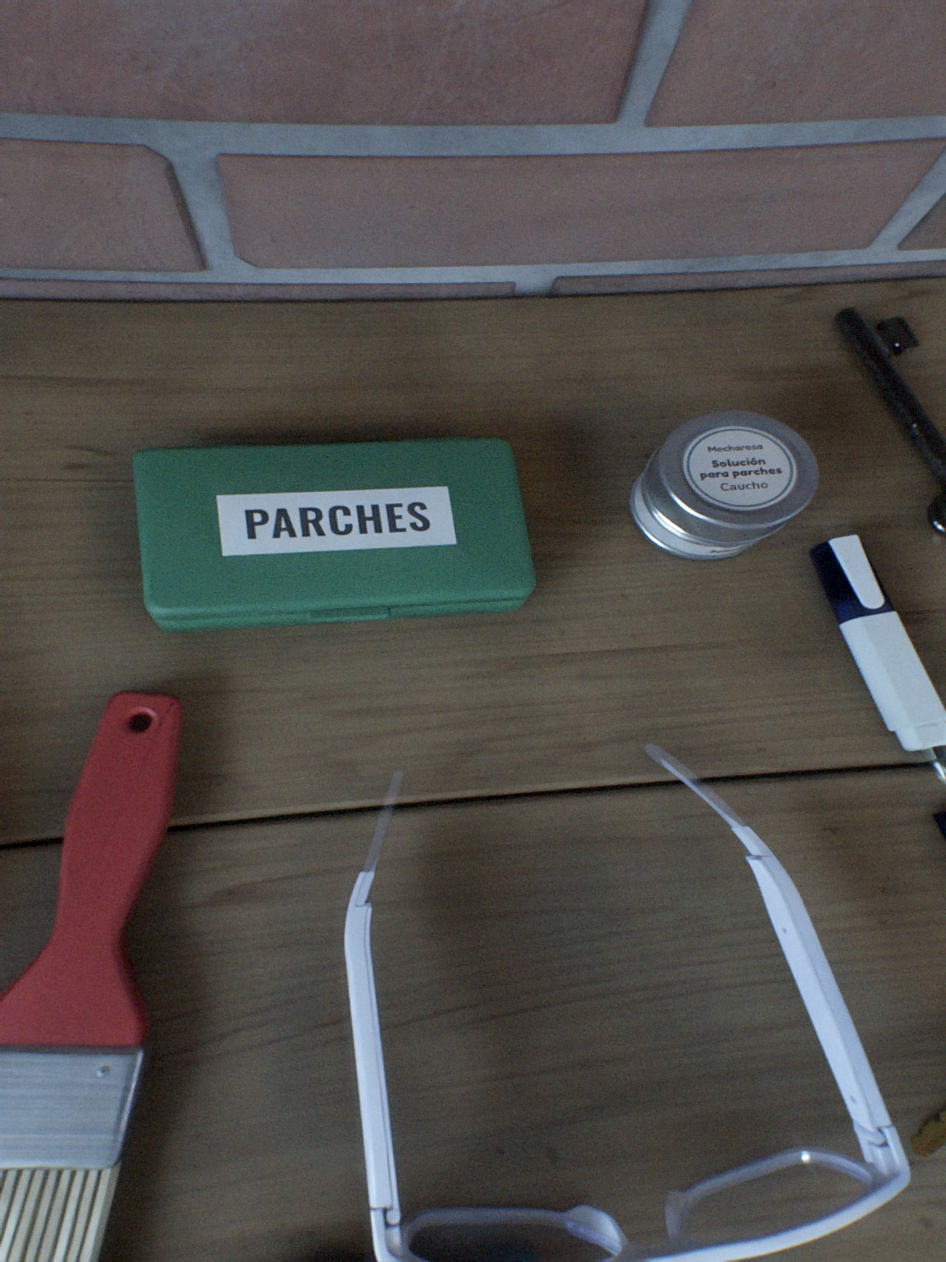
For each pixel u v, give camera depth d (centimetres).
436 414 41.8
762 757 38.8
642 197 39.0
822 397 44.0
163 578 35.2
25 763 35.8
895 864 38.0
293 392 41.4
